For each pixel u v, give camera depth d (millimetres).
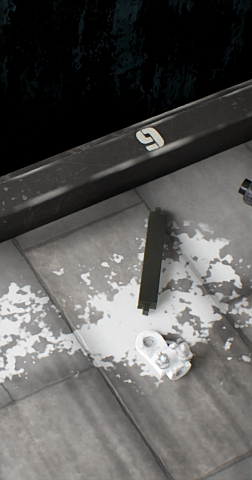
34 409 1112
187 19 2710
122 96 2814
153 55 2751
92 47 2623
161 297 1189
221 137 1280
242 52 2916
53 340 1157
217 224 1244
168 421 1105
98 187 1237
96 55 2651
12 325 1167
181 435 1097
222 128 1268
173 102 2935
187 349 1116
